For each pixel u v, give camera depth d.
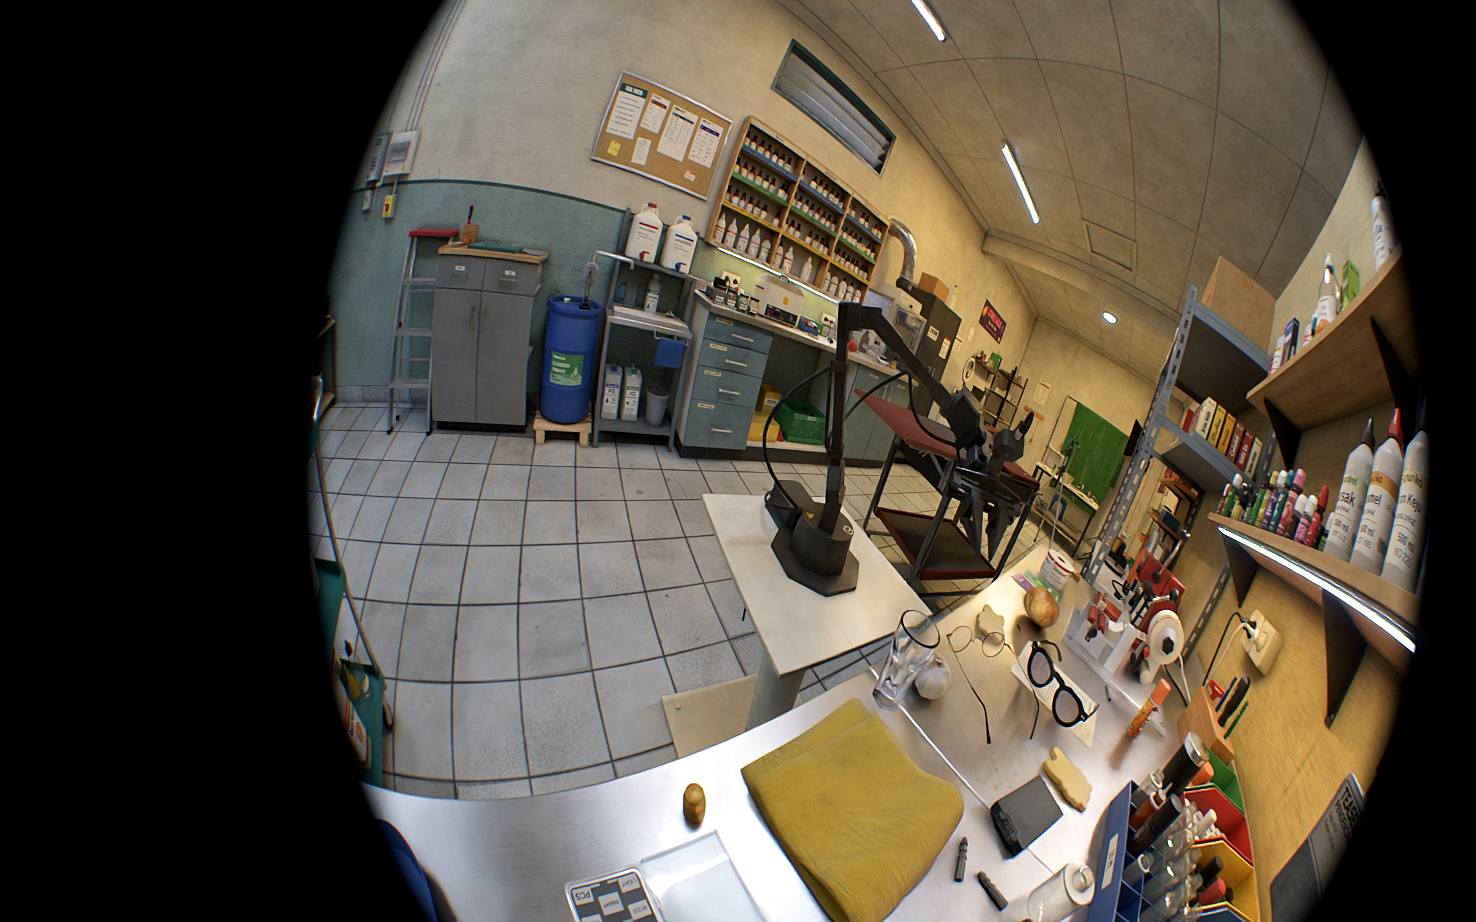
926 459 1.840
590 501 1.453
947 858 0.225
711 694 1.078
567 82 0.939
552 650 0.810
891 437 3.828
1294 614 0.287
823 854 0.190
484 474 1.044
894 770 0.274
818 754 0.259
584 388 1.672
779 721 0.284
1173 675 0.700
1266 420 0.687
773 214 2.451
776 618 0.573
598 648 0.948
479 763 0.358
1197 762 0.252
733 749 0.241
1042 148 2.176
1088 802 0.304
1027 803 0.278
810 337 2.609
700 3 1.226
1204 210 1.332
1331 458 0.245
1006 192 3.213
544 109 0.916
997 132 2.336
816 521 0.721
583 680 0.823
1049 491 6.729
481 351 1.037
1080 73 1.241
